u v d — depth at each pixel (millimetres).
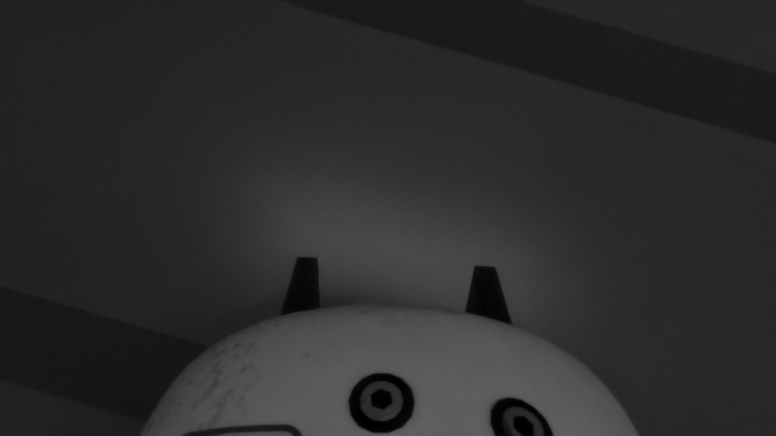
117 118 190
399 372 50
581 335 187
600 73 204
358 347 54
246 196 188
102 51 194
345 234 188
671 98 204
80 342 176
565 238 192
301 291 83
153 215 185
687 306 191
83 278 180
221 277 183
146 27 197
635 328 188
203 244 184
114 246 183
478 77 201
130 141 189
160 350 178
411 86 199
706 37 210
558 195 195
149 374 176
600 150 199
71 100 190
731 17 212
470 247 190
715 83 206
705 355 188
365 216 190
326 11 202
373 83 198
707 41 209
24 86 190
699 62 207
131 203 185
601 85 203
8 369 174
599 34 207
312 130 194
